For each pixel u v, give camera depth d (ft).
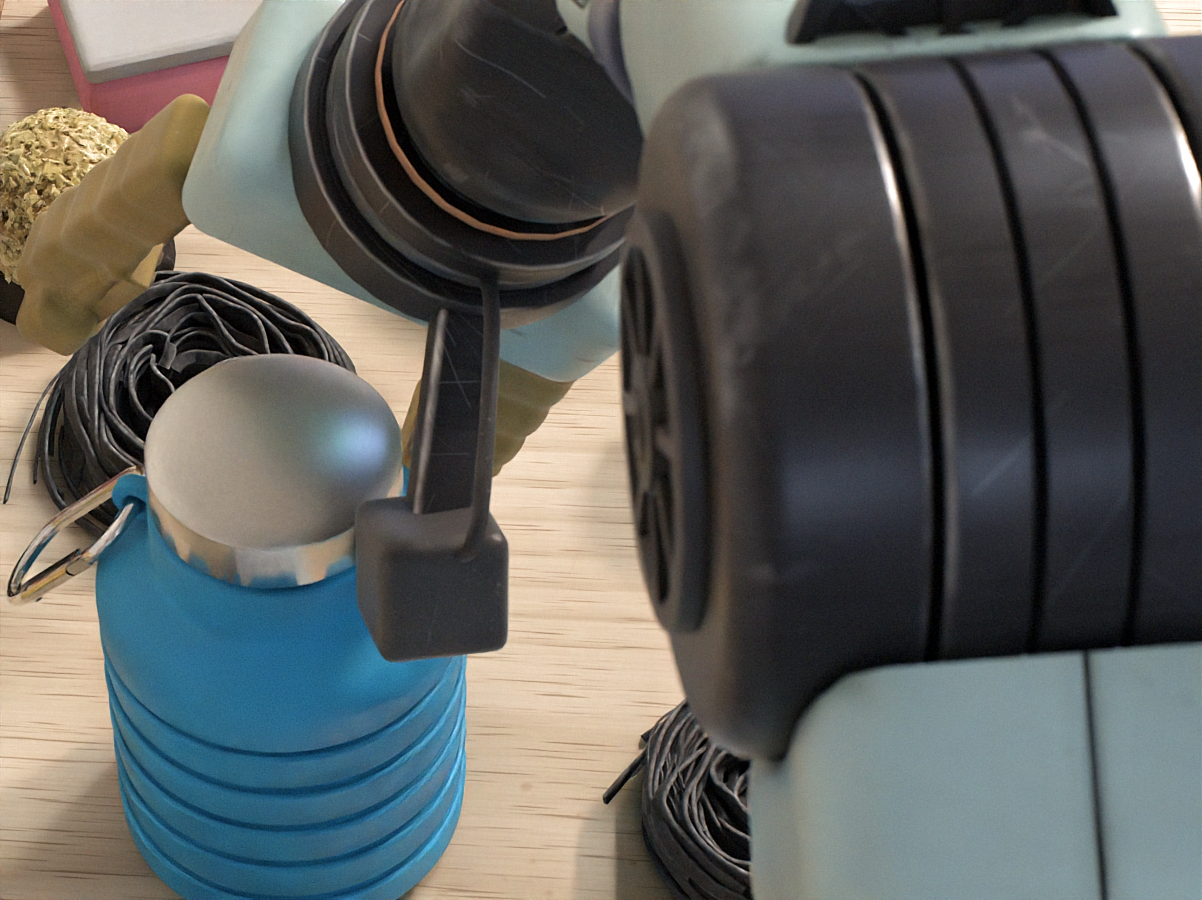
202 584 2.169
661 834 2.350
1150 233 1.066
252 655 2.190
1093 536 1.069
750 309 1.070
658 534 1.185
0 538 2.639
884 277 1.068
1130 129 1.087
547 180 1.931
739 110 1.116
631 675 2.506
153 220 2.278
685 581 1.134
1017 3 1.200
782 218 1.078
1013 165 1.082
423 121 1.933
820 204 1.080
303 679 2.184
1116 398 1.059
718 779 2.379
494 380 1.999
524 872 2.407
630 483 1.241
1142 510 1.067
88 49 2.840
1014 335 1.061
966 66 1.132
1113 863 1.086
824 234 1.075
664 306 1.120
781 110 1.113
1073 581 1.076
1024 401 1.060
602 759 2.462
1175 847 1.085
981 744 1.087
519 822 2.434
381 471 2.142
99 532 2.620
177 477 2.151
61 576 2.290
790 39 1.203
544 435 2.656
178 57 2.837
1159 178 1.074
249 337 2.676
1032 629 1.093
